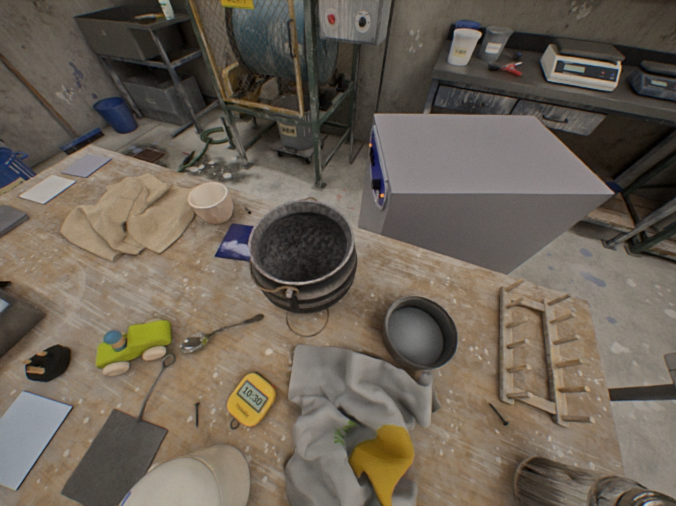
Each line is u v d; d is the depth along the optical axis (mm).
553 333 413
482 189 609
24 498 293
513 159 689
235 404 345
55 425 335
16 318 394
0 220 557
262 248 431
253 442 332
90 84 2244
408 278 489
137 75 2400
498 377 383
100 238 535
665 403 1064
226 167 2070
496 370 389
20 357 391
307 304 354
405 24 1553
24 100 1897
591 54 1058
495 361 397
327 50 1333
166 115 2410
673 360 514
